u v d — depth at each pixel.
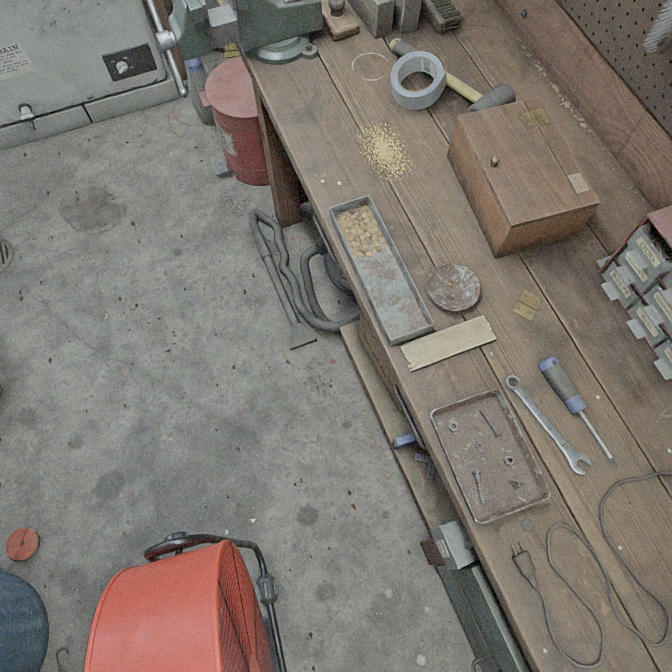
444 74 1.164
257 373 1.898
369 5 1.252
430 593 1.627
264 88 1.235
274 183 1.884
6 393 1.871
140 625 0.992
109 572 1.650
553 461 0.908
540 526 0.868
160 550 1.214
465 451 0.911
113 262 2.073
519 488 0.888
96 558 1.666
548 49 1.226
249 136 1.962
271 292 2.023
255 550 1.607
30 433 1.817
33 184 2.217
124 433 1.816
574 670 0.791
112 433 1.816
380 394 1.660
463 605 1.376
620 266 0.982
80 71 2.120
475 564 1.099
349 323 1.843
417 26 1.298
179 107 2.378
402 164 1.150
